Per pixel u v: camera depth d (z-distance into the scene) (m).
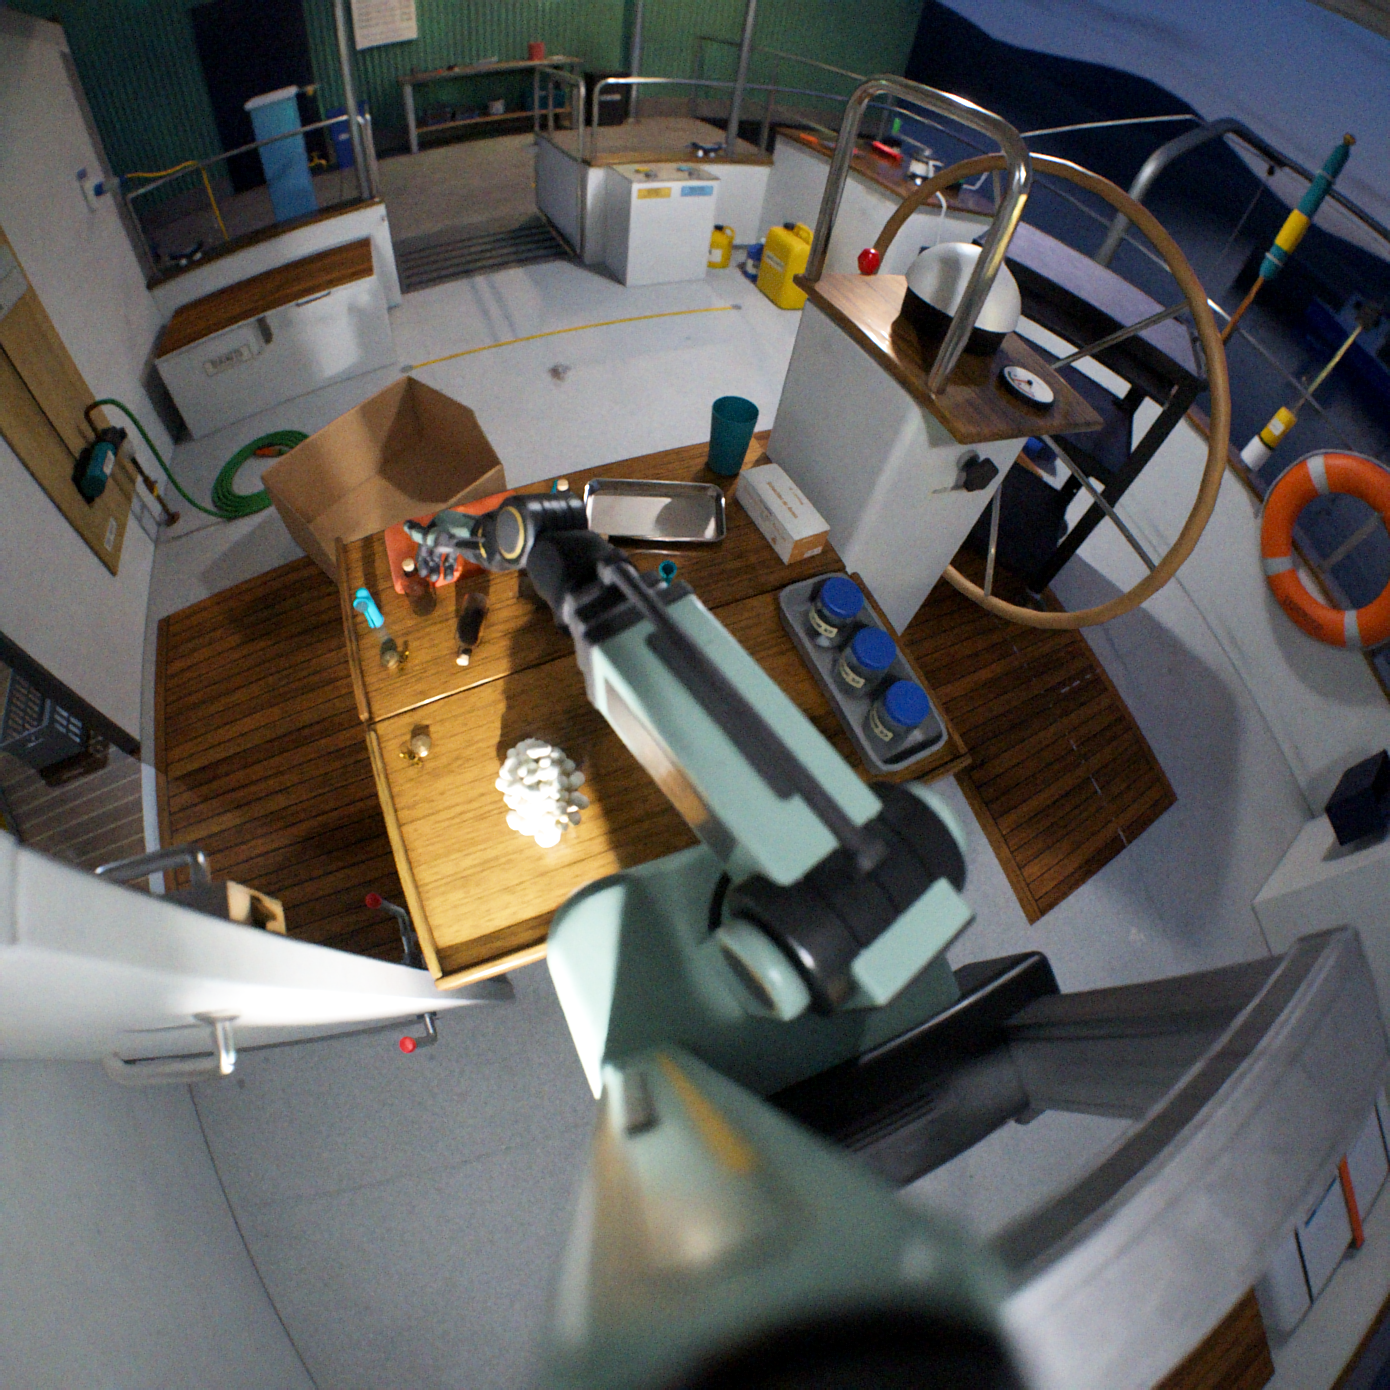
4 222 0.680
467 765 0.760
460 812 0.732
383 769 0.728
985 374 0.722
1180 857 1.585
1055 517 1.923
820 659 0.879
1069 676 1.849
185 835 1.321
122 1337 0.393
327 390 2.164
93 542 1.284
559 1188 1.087
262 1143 1.009
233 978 0.280
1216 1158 0.148
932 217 2.015
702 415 2.212
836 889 0.363
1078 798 1.646
